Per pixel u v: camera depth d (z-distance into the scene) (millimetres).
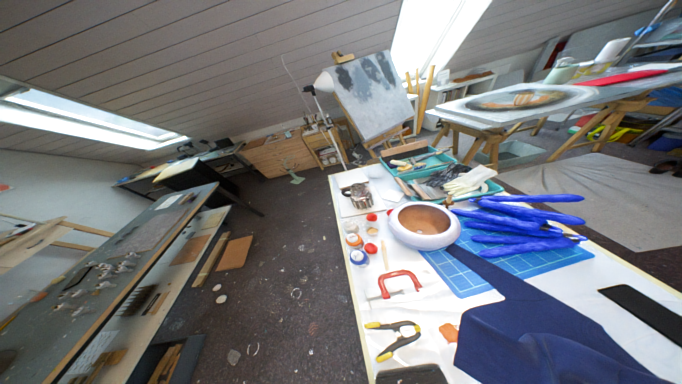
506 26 1736
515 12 1589
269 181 2801
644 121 1508
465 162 1487
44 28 967
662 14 1154
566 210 1187
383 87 1706
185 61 1343
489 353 381
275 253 1544
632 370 316
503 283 472
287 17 1194
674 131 1273
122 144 2272
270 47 1387
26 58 1088
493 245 560
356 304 525
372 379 394
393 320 472
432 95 2383
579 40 2119
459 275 516
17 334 693
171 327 1235
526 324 401
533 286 453
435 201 775
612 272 437
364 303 522
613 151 1499
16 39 987
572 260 476
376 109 1719
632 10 1923
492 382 349
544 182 1420
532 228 480
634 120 1548
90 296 763
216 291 1382
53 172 2097
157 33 1114
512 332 397
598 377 314
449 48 1919
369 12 1287
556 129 1933
